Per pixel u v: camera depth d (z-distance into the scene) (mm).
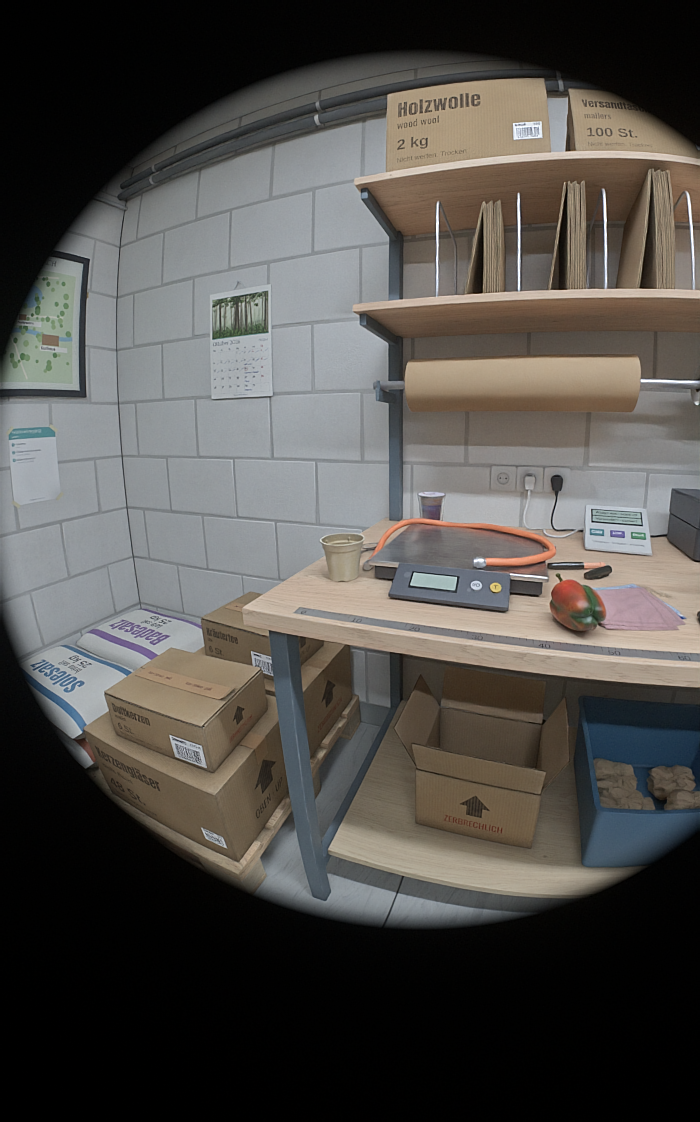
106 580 1622
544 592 740
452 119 843
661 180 747
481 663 558
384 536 1004
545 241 1112
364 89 1109
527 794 816
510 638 572
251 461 1494
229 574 1610
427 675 1434
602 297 818
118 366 1621
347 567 779
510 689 1091
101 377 1553
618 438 1146
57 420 1374
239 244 1375
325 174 1251
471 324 1083
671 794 836
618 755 1088
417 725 984
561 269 993
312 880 797
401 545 880
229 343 1436
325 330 1337
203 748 797
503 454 1242
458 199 987
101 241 1434
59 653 1228
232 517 1561
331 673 1314
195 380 1513
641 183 840
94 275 1441
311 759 1176
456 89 825
